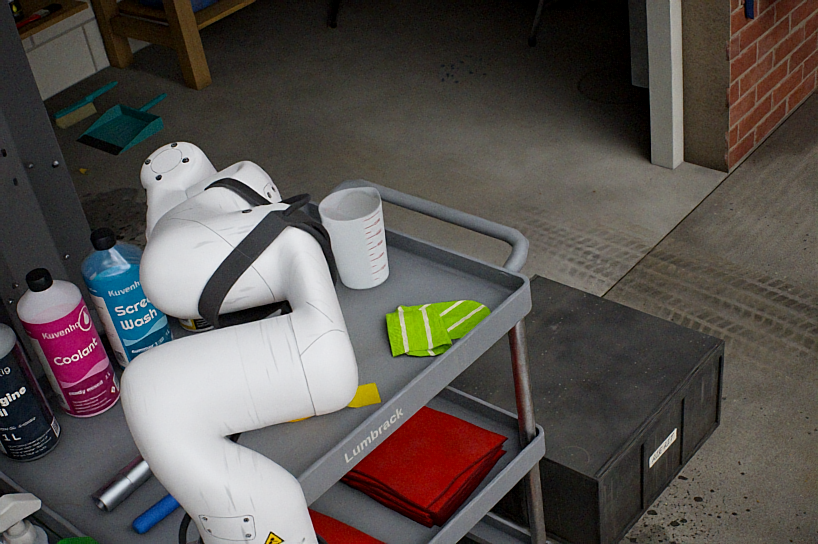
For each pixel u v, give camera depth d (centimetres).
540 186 326.7
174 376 81.4
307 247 88.1
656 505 223.9
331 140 365.3
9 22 231.7
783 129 336.3
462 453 173.1
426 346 151.5
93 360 145.0
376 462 173.8
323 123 375.7
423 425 179.5
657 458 217.5
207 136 379.4
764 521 216.2
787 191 308.8
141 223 338.9
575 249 299.3
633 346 225.3
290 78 408.0
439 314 157.7
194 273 87.9
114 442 144.7
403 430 178.9
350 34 433.6
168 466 79.6
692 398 221.3
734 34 294.9
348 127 371.1
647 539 217.0
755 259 285.6
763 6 303.3
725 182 316.4
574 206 316.0
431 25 430.8
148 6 423.0
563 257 297.1
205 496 80.0
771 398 244.0
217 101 400.6
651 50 304.9
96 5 421.7
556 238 304.5
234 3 412.1
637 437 204.6
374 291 164.4
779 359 253.9
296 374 82.2
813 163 318.8
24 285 269.0
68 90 428.1
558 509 212.3
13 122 248.5
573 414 211.8
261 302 90.9
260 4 473.1
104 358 147.4
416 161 347.3
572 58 392.4
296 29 445.0
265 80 409.5
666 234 300.4
